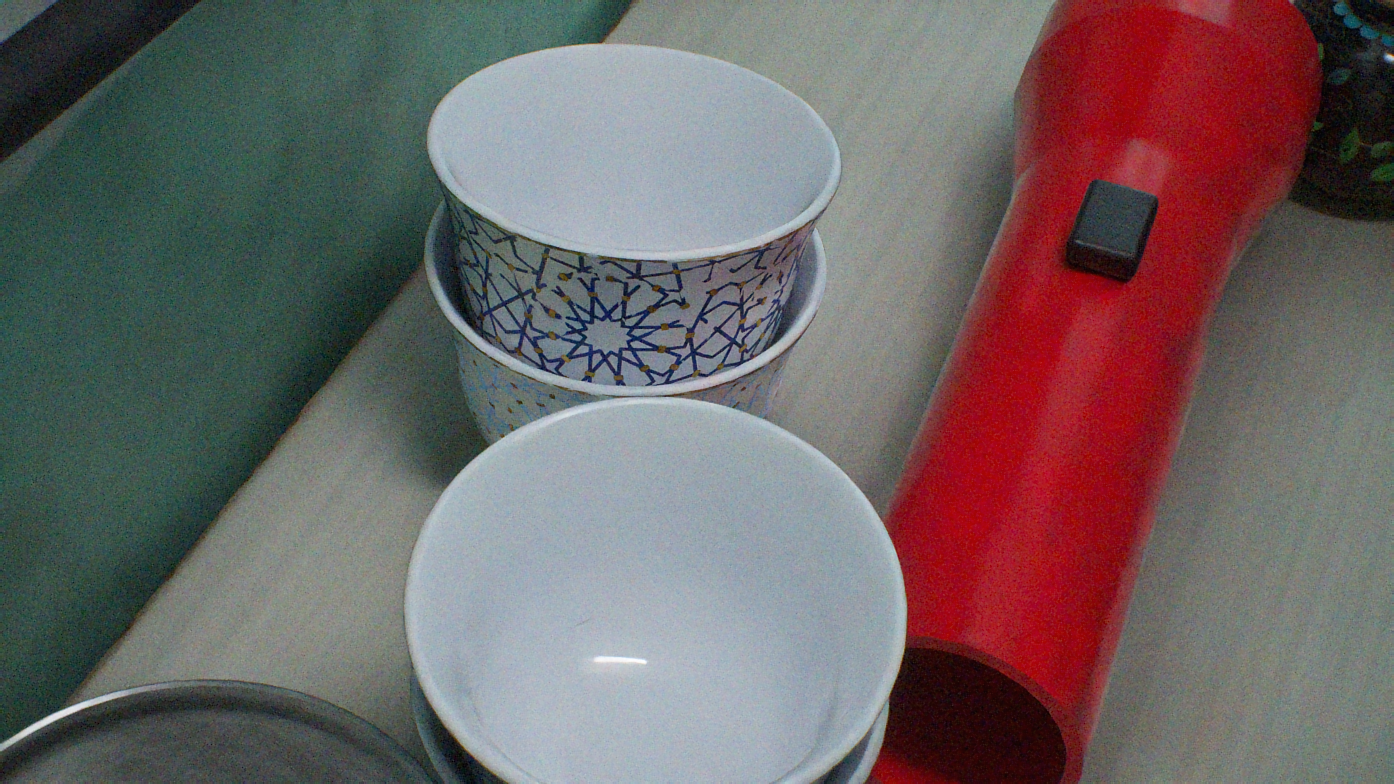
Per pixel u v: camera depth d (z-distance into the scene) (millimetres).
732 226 403
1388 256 470
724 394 373
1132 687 388
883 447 423
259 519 401
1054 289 388
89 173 335
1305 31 446
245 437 415
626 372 368
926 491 361
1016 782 360
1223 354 446
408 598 307
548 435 326
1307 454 429
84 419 358
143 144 346
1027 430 365
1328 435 433
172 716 335
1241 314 455
